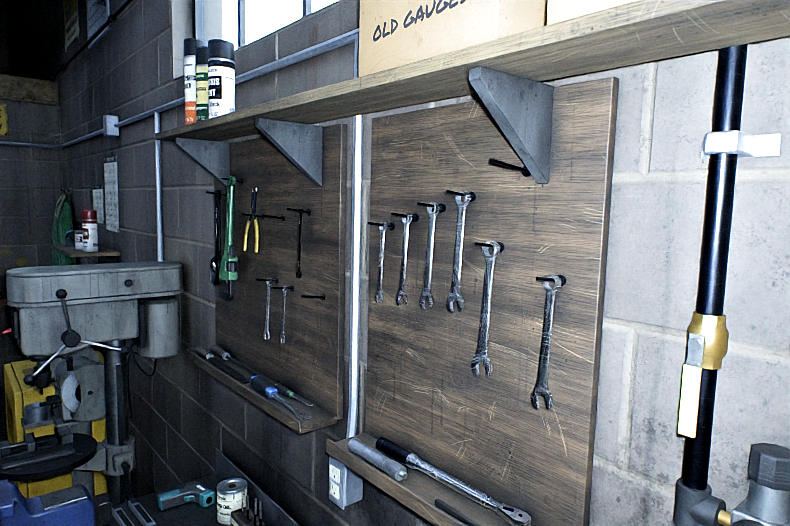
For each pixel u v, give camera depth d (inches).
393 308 42.75
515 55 24.66
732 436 25.29
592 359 29.71
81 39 129.35
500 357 34.68
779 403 23.79
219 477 72.56
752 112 23.98
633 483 29.14
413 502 35.91
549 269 31.53
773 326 23.82
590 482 30.76
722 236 23.23
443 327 38.54
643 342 28.32
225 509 61.86
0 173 148.53
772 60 23.31
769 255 23.79
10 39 242.86
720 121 22.93
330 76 49.28
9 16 241.11
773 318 23.80
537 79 29.17
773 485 21.82
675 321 27.01
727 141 22.68
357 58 44.56
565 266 30.71
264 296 60.01
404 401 42.30
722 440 25.63
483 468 36.29
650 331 28.12
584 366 30.11
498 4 25.28
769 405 24.08
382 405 44.50
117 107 107.57
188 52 59.53
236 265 62.43
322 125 50.74
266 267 59.27
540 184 31.70
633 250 28.46
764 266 23.96
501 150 33.77
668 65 26.61
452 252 37.47
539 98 29.92
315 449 54.74
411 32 29.81
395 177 41.74
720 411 25.63
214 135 58.44
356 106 38.71
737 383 25.02
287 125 46.92
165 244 88.36
